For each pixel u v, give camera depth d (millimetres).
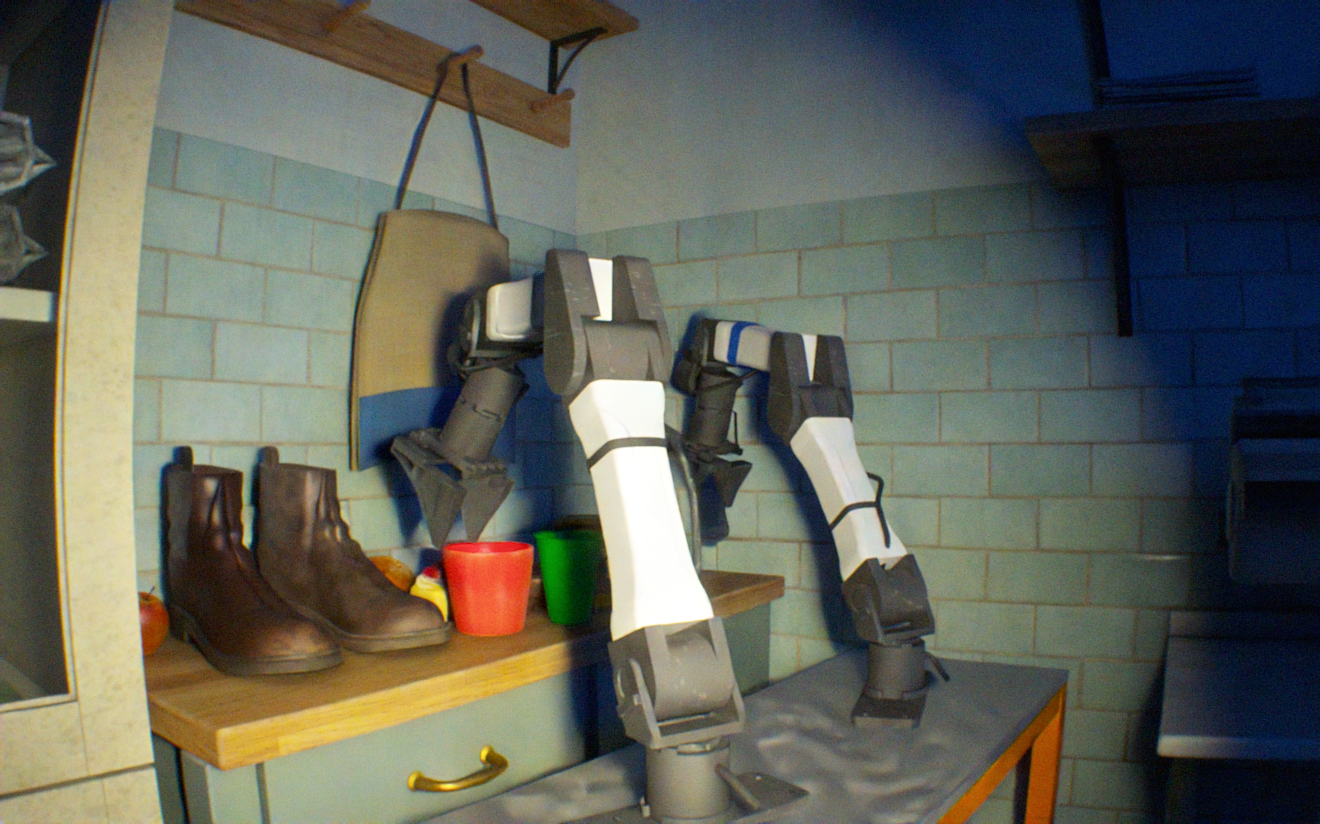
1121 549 1173
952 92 1315
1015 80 1262
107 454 529
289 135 1125
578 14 1495
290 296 1135
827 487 1048
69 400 504
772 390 1121
